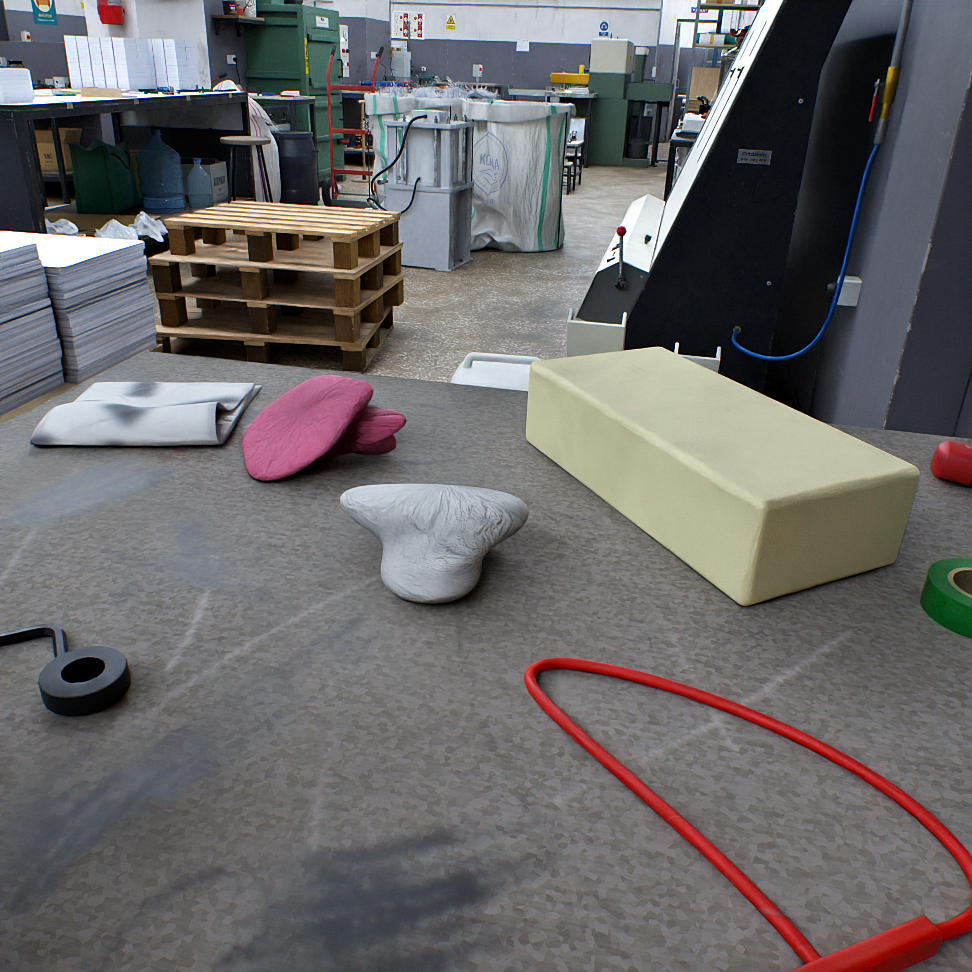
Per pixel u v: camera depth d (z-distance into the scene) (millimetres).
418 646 455
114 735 387
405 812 353
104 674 406
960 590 487
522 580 517
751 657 456
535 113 5504
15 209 3833
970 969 297
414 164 5128
